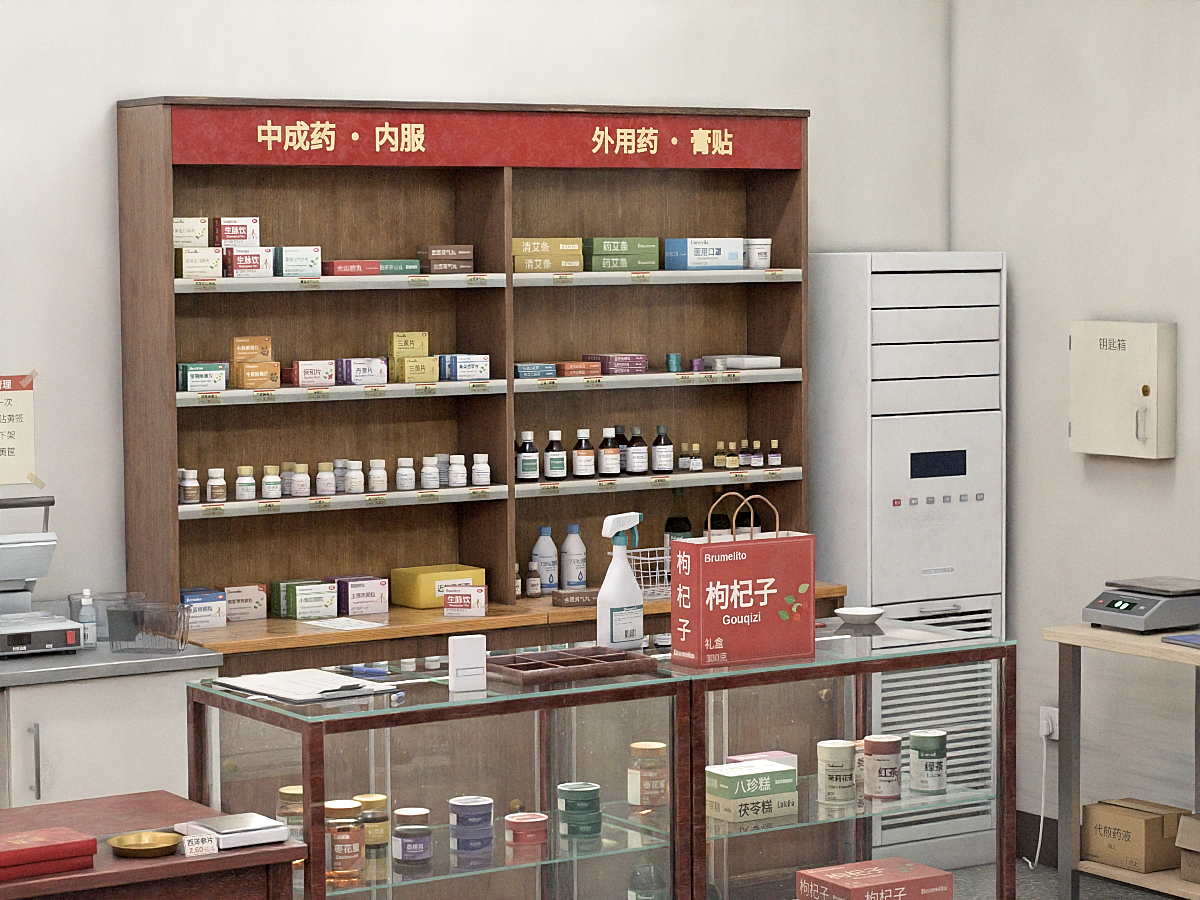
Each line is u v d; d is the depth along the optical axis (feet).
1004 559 26.871
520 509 25.185
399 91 24.341
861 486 26.016
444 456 24.142
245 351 22.977
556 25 25.149
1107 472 26.012
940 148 27.576
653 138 24.699
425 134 23.483
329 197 23.987
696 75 25.986
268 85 23.673
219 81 23.431
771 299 26.054
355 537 24.310
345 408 24.186
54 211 22.723
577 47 25.280
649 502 25.925
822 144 26.805
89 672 20.988
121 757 21.244
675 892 17.756
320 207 23.947
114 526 23.158
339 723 16.371
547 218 25.161
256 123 22.651
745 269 25.358
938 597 26.464
